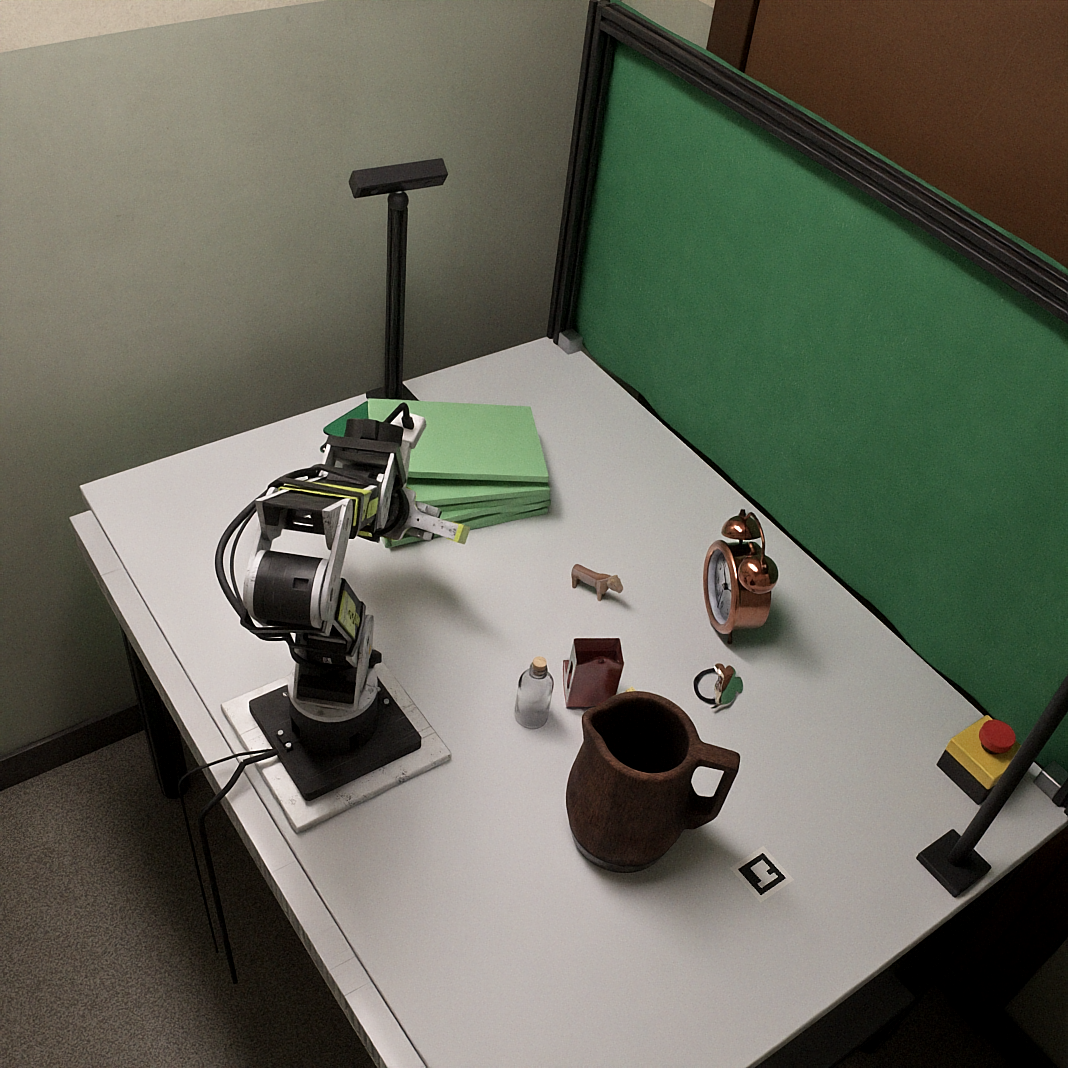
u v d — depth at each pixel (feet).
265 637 3.457
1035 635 4.359
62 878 6.128
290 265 5.495
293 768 4.043
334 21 4.831
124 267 4.970
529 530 5.166
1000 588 4.420
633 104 5.207
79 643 6.185
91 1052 5.480
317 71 4.935
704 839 4.122
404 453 4.308
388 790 4.123
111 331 5.129
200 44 4.545
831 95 4.794
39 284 4.774
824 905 3.977
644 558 5.120
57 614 5.964
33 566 5.675
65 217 4.660
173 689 4.338
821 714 4.594
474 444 5.149
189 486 5.123
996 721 4.325
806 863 4.093
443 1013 3.556
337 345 5.985
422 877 3.891
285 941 6.039
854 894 4.021
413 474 4.927
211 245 5.166
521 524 5.188
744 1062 3.543
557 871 3.966
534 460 5.128
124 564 4.750
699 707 4.554
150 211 4.878
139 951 5.892
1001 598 4.436
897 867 4.118
